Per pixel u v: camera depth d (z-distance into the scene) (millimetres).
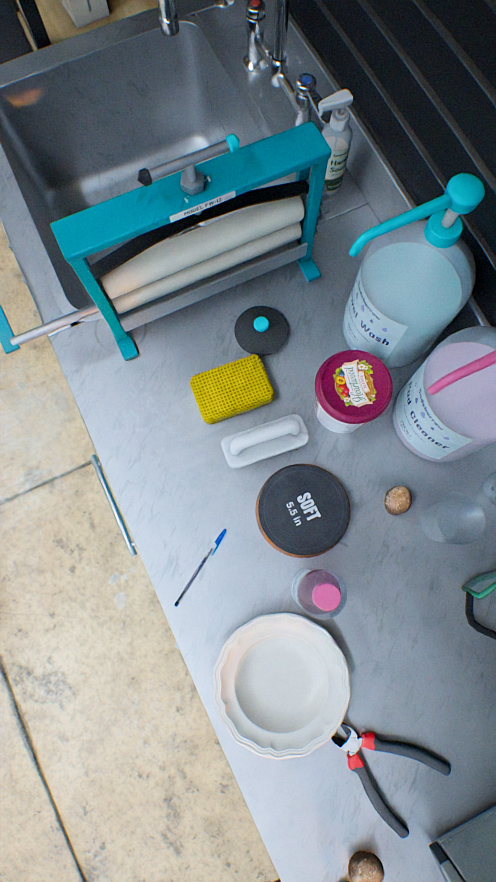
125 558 1651
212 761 1528
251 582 764
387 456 806
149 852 1474
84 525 1671
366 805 702
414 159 747
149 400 822
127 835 1484
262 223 725
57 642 1596
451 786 708
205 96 1139
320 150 630
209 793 1510
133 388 826
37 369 1782
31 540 1660
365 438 811
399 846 691
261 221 723
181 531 779
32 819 1490
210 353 839
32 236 881
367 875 654
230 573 767
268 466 800
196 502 788
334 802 703
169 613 754
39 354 1794
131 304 759
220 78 997
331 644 710
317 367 836
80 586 1632
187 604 757
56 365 1786
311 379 831
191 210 617
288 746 685
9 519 1674
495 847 612
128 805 1501
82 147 1163
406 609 758
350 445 809
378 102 764
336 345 844
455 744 719
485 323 746
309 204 722
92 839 1480
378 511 787
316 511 762
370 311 701
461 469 802
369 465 802
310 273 858
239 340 830
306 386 829
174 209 611
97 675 1577
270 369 835
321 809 701
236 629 750
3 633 1600
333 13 760
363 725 724
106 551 1655
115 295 719
